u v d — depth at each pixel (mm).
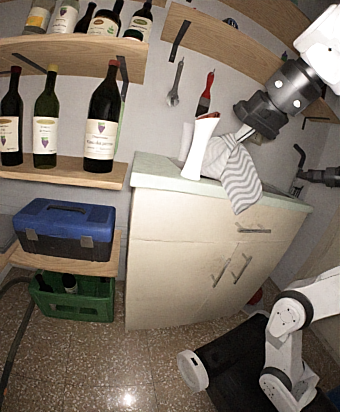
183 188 323
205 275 502
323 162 892
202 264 469
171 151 672
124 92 513
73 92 462
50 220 448
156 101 561
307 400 198
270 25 415
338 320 609
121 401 343
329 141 829
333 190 815
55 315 576
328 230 821
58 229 451
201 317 681
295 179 748
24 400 190
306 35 100
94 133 361
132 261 398
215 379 400
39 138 311
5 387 185
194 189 330
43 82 403
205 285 533
